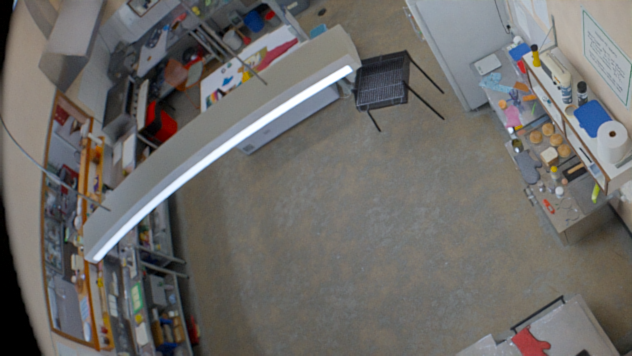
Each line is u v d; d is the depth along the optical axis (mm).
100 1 2915
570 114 2401
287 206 3933
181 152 788
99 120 3142
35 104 1681
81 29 2512
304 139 4318
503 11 3438
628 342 3372
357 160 4192
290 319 3376
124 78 3575
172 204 3884
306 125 4406
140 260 2979
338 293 3529
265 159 4197
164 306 2978
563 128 2587
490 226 3866
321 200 3973
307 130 4374
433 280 3620
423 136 4322
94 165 2836
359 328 3384
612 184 2409
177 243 3650
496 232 3839
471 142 4284
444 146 4265
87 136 2797
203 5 4225
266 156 4216
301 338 3297
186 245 3650
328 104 4537
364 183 4068
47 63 1922
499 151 4233
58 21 2117
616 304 3527
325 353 3250
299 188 4033
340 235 3801
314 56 911
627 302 3534
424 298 3540
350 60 930
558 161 3225
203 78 4819
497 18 3463
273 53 3795
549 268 3681
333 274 3614
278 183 4057
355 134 4342
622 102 2116
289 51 3834
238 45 5033
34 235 1266
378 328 3394
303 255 3689
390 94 3758
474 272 3661
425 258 3715
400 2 5292
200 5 4294
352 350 3283
